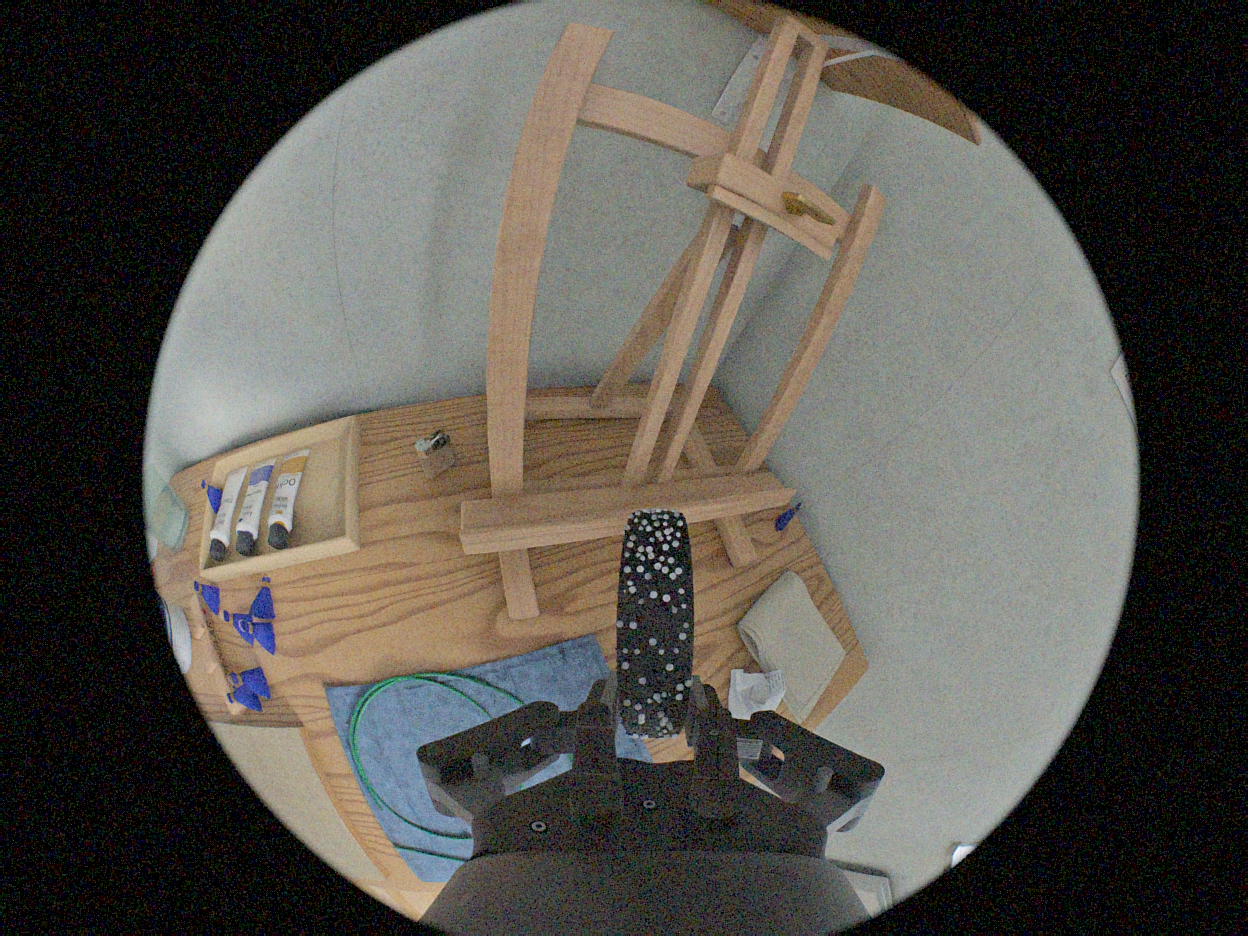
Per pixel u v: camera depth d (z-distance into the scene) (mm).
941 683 256
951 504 267
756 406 530
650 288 381
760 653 315
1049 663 100
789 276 403
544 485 284
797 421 463
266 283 115
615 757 66
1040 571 148
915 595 314
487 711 210
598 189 237
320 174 74
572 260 306
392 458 304
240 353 137
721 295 201
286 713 107
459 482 323
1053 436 131
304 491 230
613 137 186
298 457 236
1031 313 119
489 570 286
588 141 183
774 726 85
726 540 389
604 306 382
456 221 207
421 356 320
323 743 116
